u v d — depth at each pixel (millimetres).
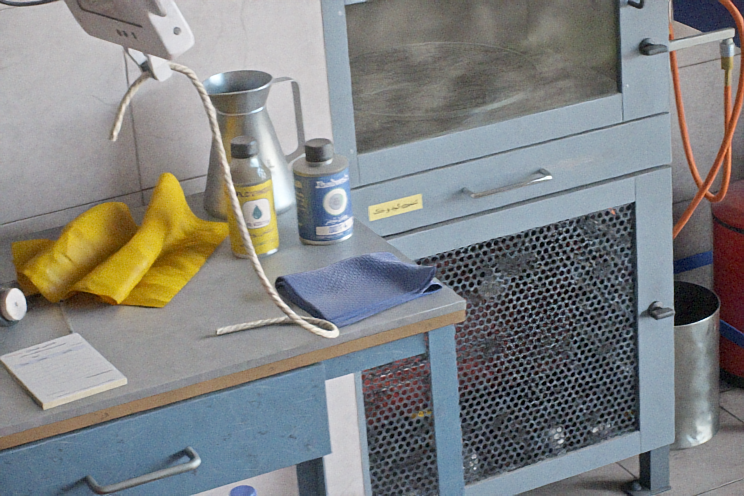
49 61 2486
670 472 3501
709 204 3962
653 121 3137
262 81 2550
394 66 3279
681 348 3491
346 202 2433
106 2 1975
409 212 2987
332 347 2202
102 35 2058
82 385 2110
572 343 3226
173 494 2173
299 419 2214
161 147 2599
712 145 3914
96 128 2547
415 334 2248
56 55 2488
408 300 2269
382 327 2222
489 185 3036
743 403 3719
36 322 2289
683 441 3570
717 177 3948
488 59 3278
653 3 3059
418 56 3427
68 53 2494
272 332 2218
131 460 2134
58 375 2136
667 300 3276
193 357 2173
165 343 2211
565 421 3480
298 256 2414
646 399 3330
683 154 3888
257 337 2209
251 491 2725
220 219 2545
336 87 2857
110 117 2551
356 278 2323
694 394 3538
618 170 3138
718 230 3700
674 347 3489
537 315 3415
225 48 2592
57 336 2249
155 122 2583
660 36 3086
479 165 3015
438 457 2338
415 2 3387
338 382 2853
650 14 3063
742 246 3649
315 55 2655
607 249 3192
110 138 2043
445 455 2341
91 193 2575
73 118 2528
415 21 3400
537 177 3072
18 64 2469
